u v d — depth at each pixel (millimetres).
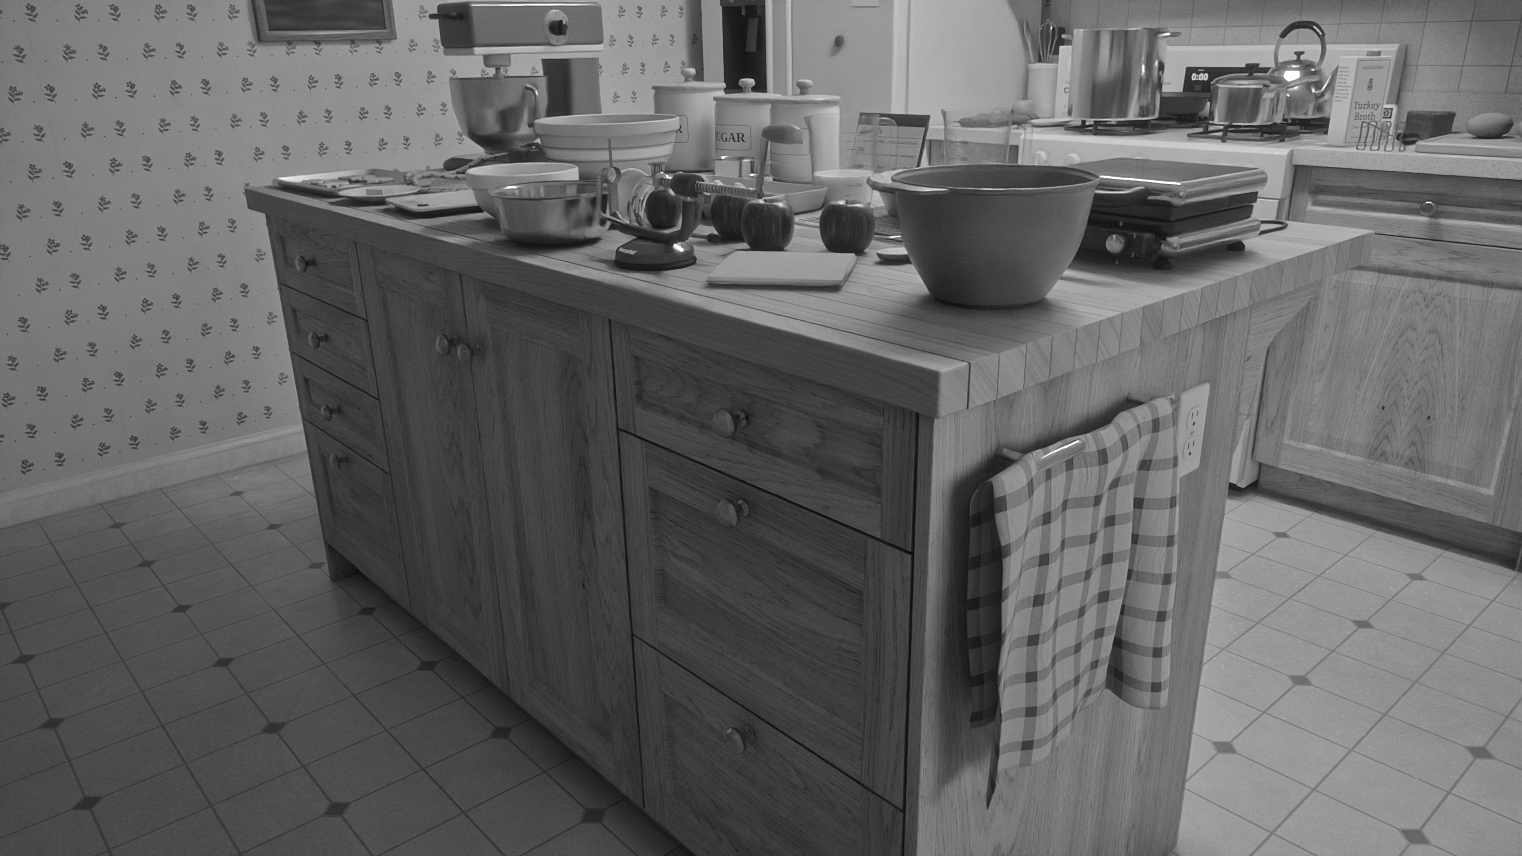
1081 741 1332
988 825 1225
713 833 1455
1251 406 2781
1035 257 1058
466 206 1804
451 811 1759
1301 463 2735
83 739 1964
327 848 1684
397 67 3248
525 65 3522
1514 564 2492
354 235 1826
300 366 2306
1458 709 1964
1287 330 2679
